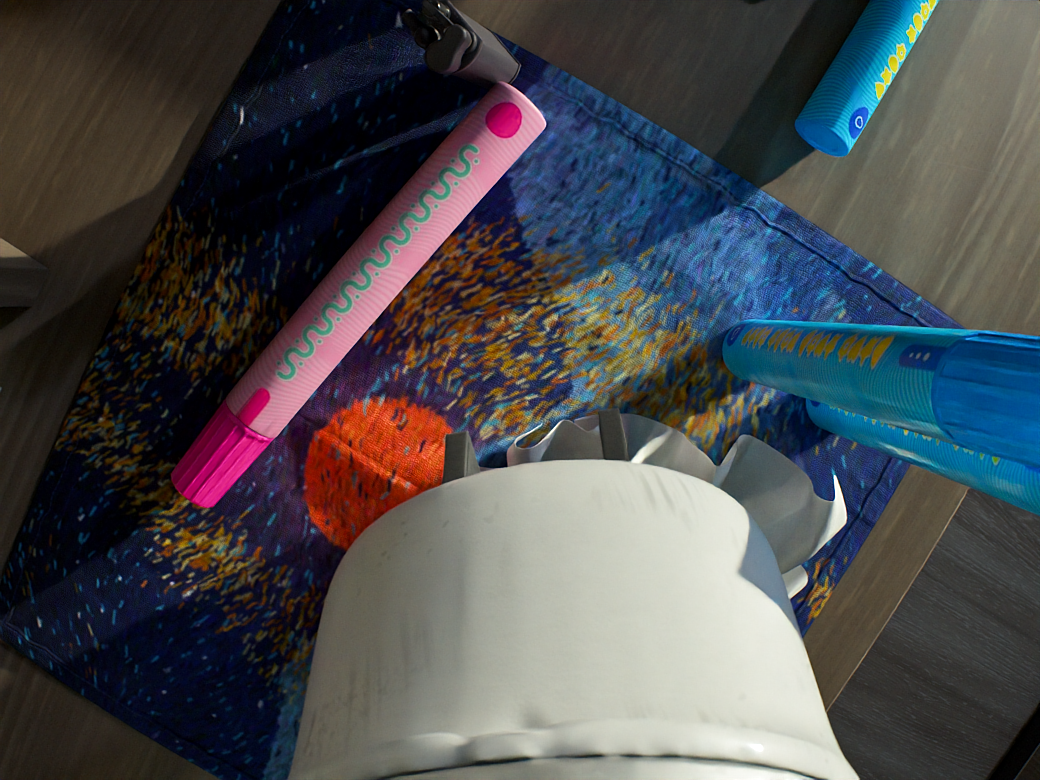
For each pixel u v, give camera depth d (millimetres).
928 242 290
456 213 268
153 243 287
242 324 290
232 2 279
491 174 267
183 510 297
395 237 264
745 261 289
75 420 294
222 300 289
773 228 288
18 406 295
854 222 289
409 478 293
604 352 292
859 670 1252
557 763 64
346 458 293
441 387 293
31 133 283
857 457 297
